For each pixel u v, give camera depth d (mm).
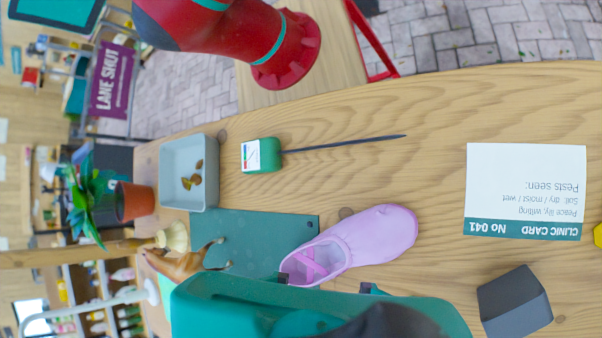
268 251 403
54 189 2302
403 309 76
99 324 1434
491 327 157
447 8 1006
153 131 2672
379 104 310
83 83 2934
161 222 629
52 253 512
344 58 480
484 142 238
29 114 3425
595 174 159
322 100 357
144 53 2795
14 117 3118
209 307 118
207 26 299
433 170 271
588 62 155
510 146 220
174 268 349
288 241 380
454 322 126
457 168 255
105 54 1661
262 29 424
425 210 275
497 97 228
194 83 2186
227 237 461
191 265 363
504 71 221
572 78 172
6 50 1904
